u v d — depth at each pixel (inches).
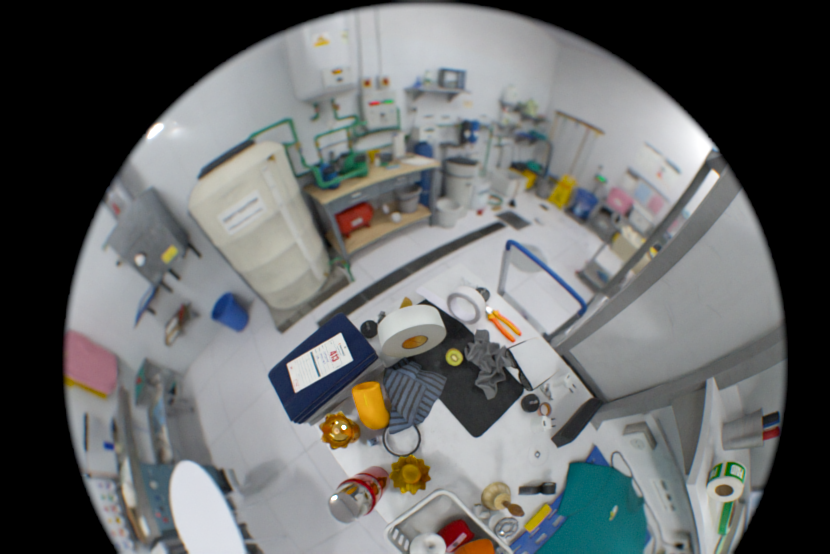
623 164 49.18
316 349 17.29
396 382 20.67
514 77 30.98
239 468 46.40
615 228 44.59
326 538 41.71
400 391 20.19
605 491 16.88
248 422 51.97
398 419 19.74
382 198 74.27
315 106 23.50
